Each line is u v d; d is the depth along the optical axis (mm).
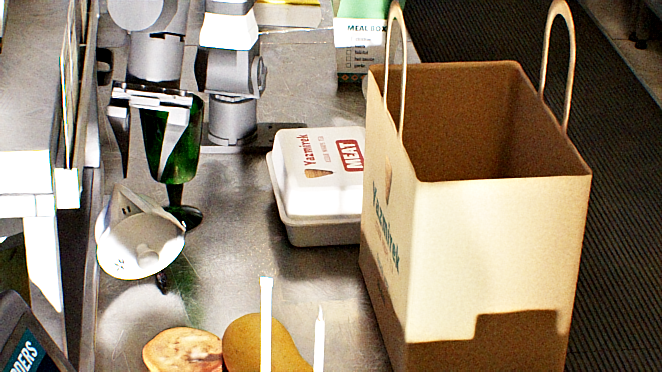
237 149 1718
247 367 1250
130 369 1309
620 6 4804
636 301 3091
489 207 1184
